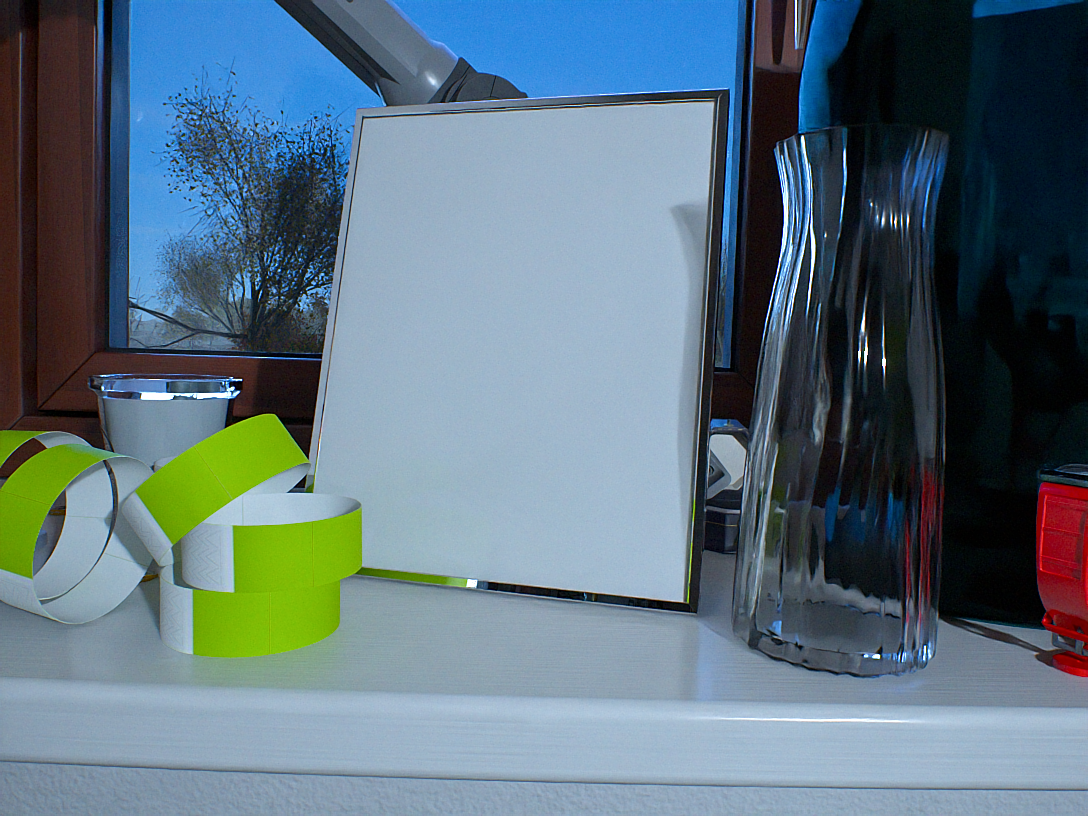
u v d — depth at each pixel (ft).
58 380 2.128
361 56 1.527
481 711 0.863
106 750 0.861
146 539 0.977
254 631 0.961
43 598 1.061
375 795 0.985
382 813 0.987
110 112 2.132
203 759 0.862
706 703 0.878
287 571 0.955
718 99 1.288
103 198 2.140
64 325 2.118
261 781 0.983
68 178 2.092
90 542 1.180
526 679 0.925
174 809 0.985
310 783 0.984
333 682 0.897
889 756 0.869
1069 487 0.964
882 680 0.951
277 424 1.056
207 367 2.129
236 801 0.984
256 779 0.983
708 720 0.865
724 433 1.723
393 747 0.863
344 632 1.057
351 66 1.583
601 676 0.941
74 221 2.100
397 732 0.862
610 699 0.879
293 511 1.169
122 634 1.016
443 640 1.041
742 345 2.140
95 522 1.192
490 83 1.575
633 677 0.940
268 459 0.996
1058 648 1.075
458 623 1.108
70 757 0.862
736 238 2.171
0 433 1.063
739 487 1.714
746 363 2.142
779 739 0.866
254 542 0.942
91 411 2.141
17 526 0.954
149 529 0.963
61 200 2.096
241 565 0.943
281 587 0.954
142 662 0.930
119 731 0.859
